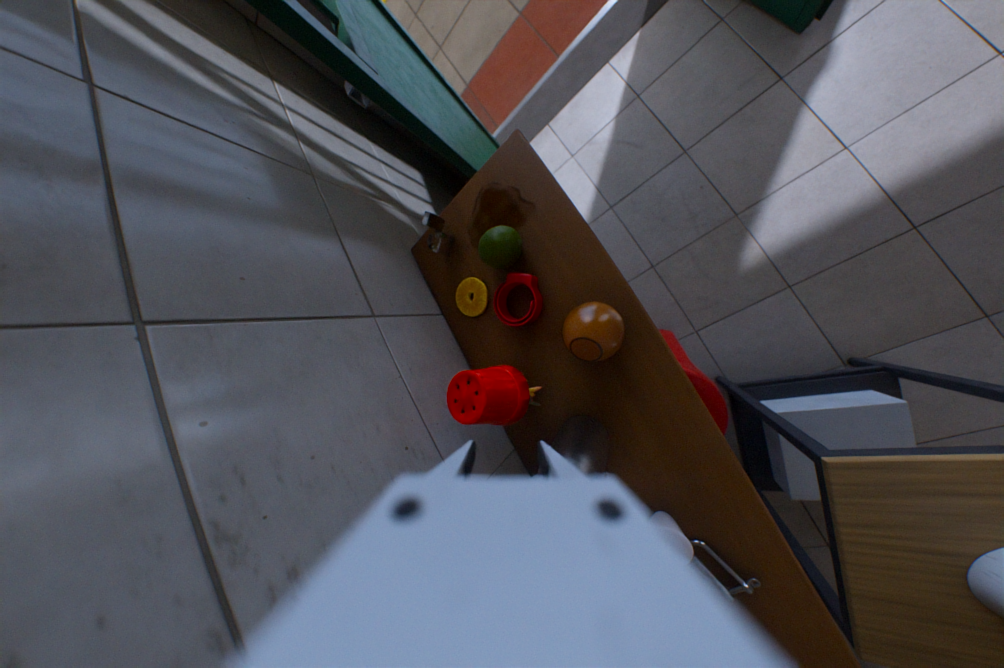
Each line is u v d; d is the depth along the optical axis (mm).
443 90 688
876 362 627
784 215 740
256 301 232
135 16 268
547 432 392
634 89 887
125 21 256
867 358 689
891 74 589
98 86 207
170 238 200
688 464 299
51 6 205
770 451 714
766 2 660
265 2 234
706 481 291
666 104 847
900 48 574
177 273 193
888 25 577
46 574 101
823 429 594
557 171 1074
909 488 321
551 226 345
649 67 853
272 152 338
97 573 110
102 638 103
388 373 315
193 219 221
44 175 157
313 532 183
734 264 823
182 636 119
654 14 820
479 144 780
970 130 541
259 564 153
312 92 504
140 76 241
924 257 608
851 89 628
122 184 190
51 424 119
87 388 134
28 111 164
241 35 410
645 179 917
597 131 972
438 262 455
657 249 933
